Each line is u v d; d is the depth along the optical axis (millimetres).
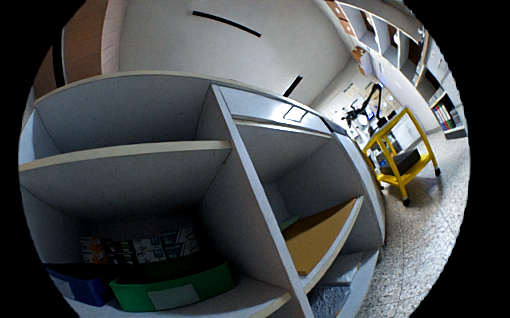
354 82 2296
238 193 210
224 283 166
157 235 438
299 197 762
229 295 144
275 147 416
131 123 275
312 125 461
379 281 161
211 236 404
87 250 148
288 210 841
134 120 274
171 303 101
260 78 2367
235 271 257
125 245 274
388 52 493
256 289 147
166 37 1042
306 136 426
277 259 140
